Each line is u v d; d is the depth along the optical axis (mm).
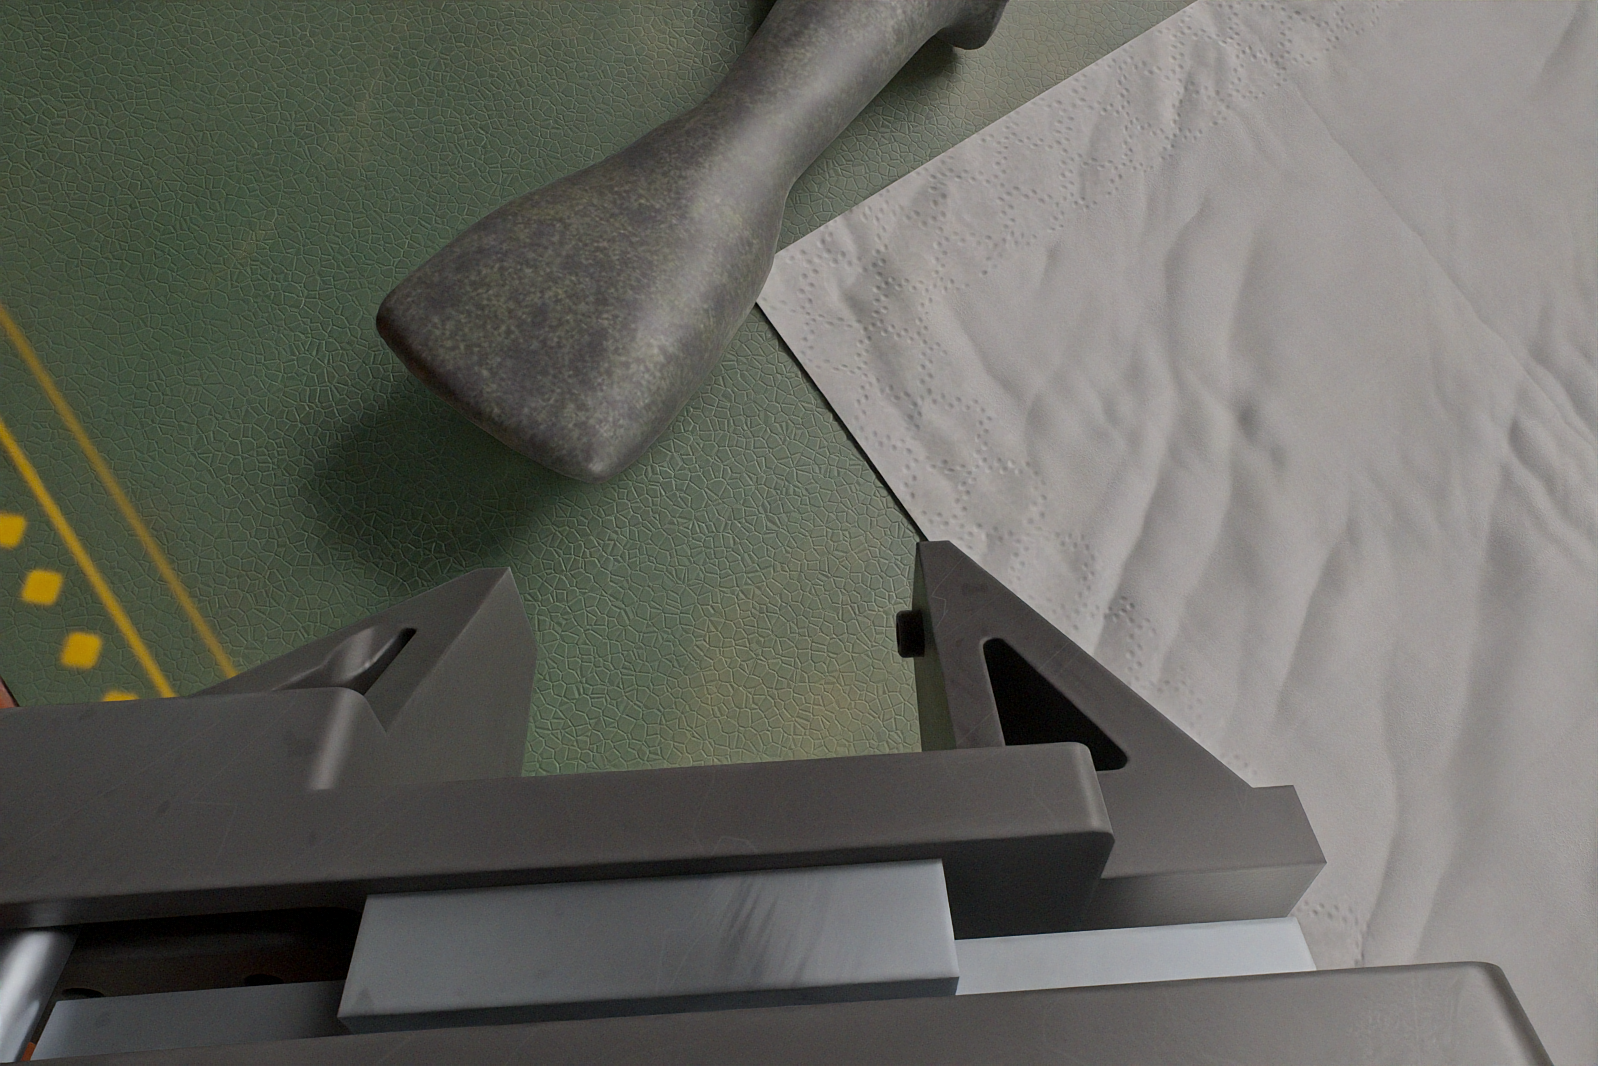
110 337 200
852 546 212
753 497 212
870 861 70
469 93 222
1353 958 208
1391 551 228
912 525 215
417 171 217
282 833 70
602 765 196
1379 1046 58
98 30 213
